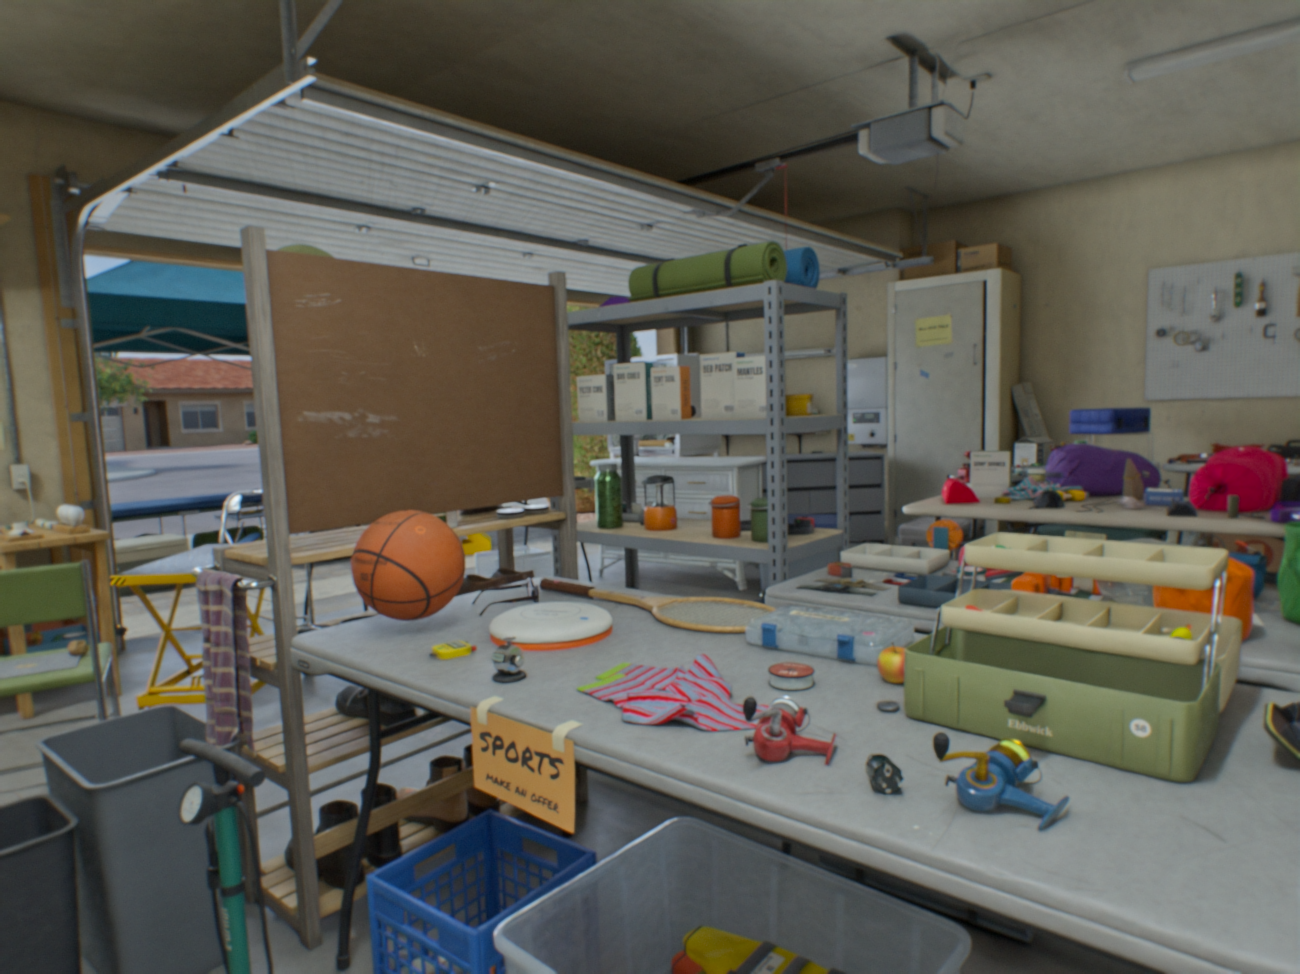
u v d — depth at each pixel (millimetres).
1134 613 1186
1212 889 749
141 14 3084
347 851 1940
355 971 1768
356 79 3741
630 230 4969
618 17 3231
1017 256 6288
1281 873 770
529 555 5526
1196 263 5562
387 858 2022
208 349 8109
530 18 3216
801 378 7300
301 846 1812
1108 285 5914
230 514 6528
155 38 3279
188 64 3526
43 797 1726
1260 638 1496
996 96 4216
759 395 2264
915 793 951
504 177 3794
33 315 3986
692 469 5395
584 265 6013
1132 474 3410
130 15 3089
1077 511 3185
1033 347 6282
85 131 4117
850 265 6554
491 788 1291
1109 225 5870
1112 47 3665
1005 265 6128
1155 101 4365
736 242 5460
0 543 3294
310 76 2460
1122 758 986
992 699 1085
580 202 4282
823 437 7220
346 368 1862
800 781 990
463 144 3206
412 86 3841
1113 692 985
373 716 1758
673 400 2455
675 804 2465
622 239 5216
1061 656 1208
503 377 2213
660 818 2384
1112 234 5864
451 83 3821
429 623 1801
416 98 3988
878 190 6021
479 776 1309
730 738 1125
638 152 4942
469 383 2127
